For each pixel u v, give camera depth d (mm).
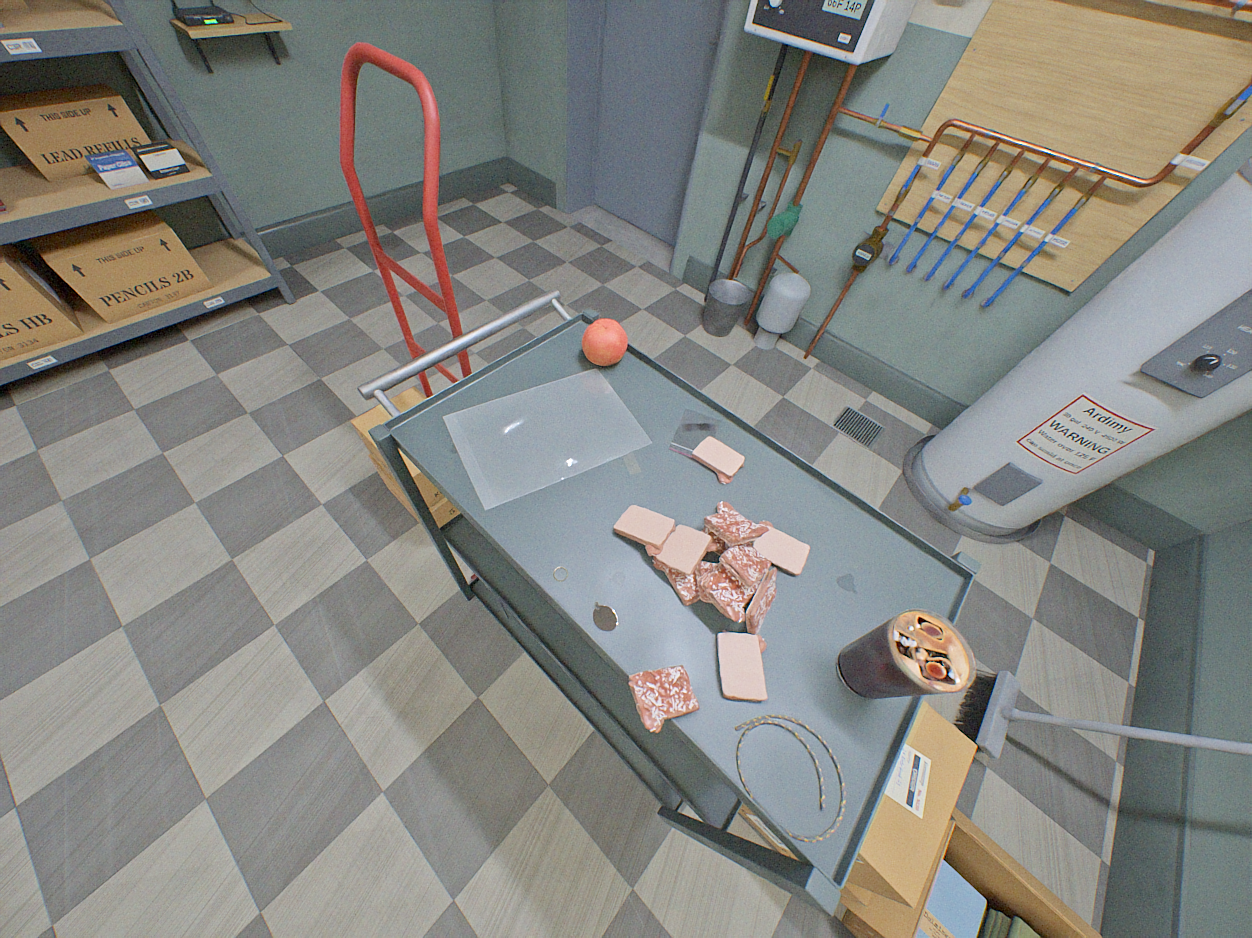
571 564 587
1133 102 1210
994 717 1239
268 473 1622
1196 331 1029
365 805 1103
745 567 542
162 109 1759
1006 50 1306
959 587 617
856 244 1879
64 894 972
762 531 566
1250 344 984
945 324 1824
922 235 1707
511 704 1259
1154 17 1118
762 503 671
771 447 734
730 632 554
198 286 1912
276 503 1555
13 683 1186
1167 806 1146
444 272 871
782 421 2005
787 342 2347
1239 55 1071
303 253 2435
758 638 547
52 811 1047
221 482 1584
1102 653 1499
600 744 1221
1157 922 1010
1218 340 1012
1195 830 1082
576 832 1108
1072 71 1248
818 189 1859
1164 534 1710
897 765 852
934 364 1939
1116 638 1535
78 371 1820
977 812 1206
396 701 1239
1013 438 1453
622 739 1106
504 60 2579
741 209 2129
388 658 1300
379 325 2145
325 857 1042
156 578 1374
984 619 1533
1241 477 1491
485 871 1052
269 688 1230
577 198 2920
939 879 1021
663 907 1043
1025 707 1376
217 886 999
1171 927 992
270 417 1770
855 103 1620
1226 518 1575
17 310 1565
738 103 1879
